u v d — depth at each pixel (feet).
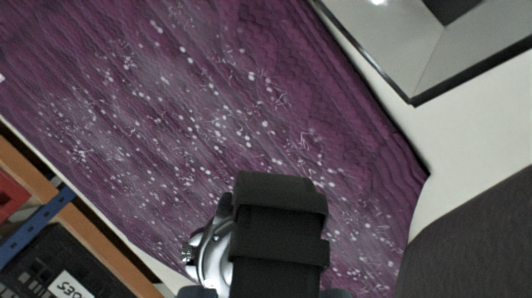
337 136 1.182
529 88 0.960
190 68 1.253
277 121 1.235
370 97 1.096
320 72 1.090
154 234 1.952
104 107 1.533
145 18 1.209
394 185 1.211
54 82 1.561
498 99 0.999
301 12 1.024
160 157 1.580
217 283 0.566
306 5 1.019
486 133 1.060
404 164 1.164
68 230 4.736
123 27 1.264
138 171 1.696
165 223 1.857
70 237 4.737
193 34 1.172
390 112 1.129
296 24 1.042
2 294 5.619
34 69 1.562
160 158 1.584
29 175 4.492
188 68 1.256
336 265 1.538
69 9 1.309
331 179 1.287
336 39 1.067
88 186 1.927
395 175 1.191
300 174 1.332
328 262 0.365
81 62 1.435
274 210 0.396
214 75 1.230
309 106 1.157
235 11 1.074
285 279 0.369
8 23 1.461
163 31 1.210
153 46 1.260
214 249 0.554
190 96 1.323
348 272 1.534
